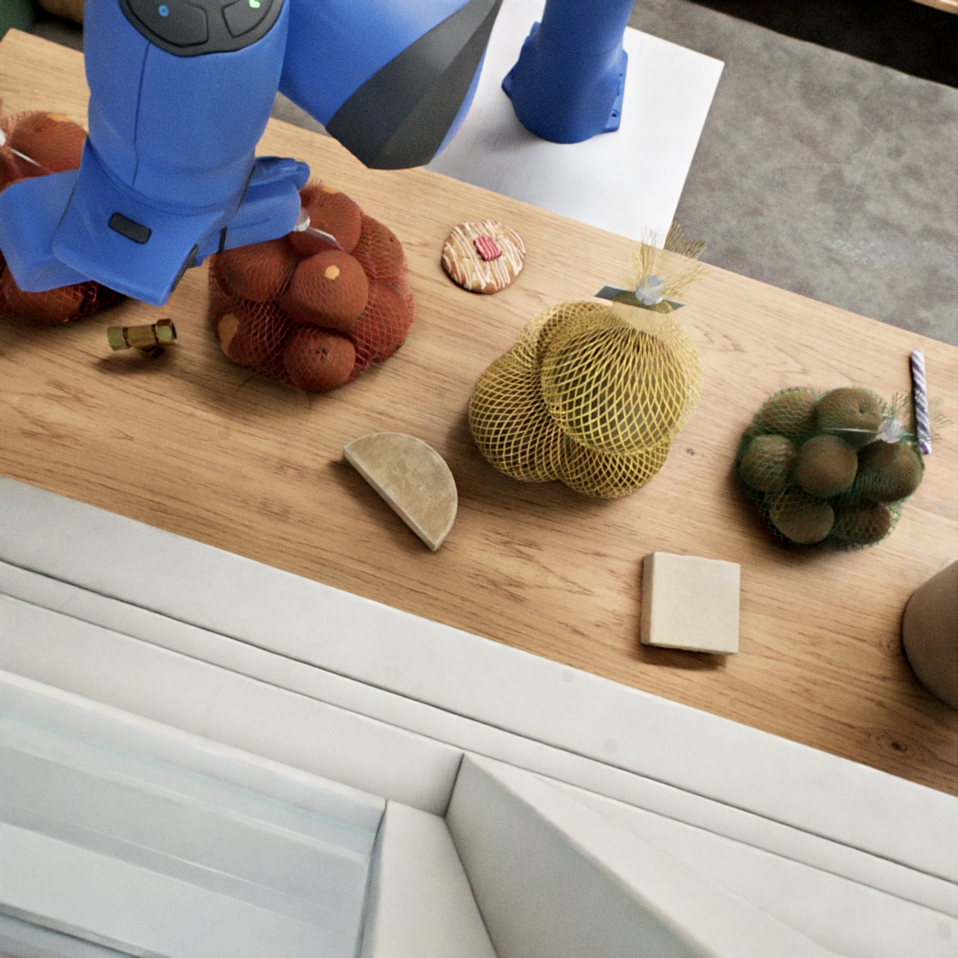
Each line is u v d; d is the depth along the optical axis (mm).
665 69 1118
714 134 1949
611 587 744
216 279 757
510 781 332
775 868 478
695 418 812
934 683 710
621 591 744
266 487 739
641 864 181
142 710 468
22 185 439
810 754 546
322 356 715
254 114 349
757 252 1845
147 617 517
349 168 867
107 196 402
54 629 477
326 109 401
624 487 779
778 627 749
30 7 1801
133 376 761
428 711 517
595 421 548
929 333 1822
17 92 852
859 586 771
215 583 540
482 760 444
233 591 540
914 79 2083
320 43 373
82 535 541
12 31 877
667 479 787
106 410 746
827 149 1973
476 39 393
